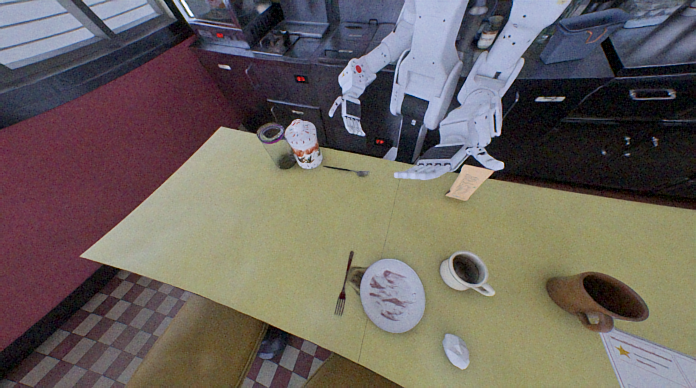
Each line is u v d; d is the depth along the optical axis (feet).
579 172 5.187
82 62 4.290
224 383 2.413
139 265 2.263
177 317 2.810
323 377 2.350
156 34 5.147
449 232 2.176
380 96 4.782
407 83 2.648
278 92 5.693
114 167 4.918
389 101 4.813
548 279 1.894
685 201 5.383
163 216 2.572
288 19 5.764
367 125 5.614
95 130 4.577
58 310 4.846
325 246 2.197
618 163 4.784
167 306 4.923
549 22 1.635
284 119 6.449
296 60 4.792
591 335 1.696
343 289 1.933
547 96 3.865
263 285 2.035
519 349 1.659
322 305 1.897
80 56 4.405
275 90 5.671
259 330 2.655
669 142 4.275
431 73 2.311
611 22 3.543
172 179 2.891
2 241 4.096
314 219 2.384
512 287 1.873
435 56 2.157
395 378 1.607
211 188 2.757
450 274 1.748
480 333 1.715
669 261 1.945
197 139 6.395
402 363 1.647
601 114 4.107
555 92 3.792
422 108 2.711
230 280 2.090
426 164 1.439
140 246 2.380
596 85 3.567
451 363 1.631
